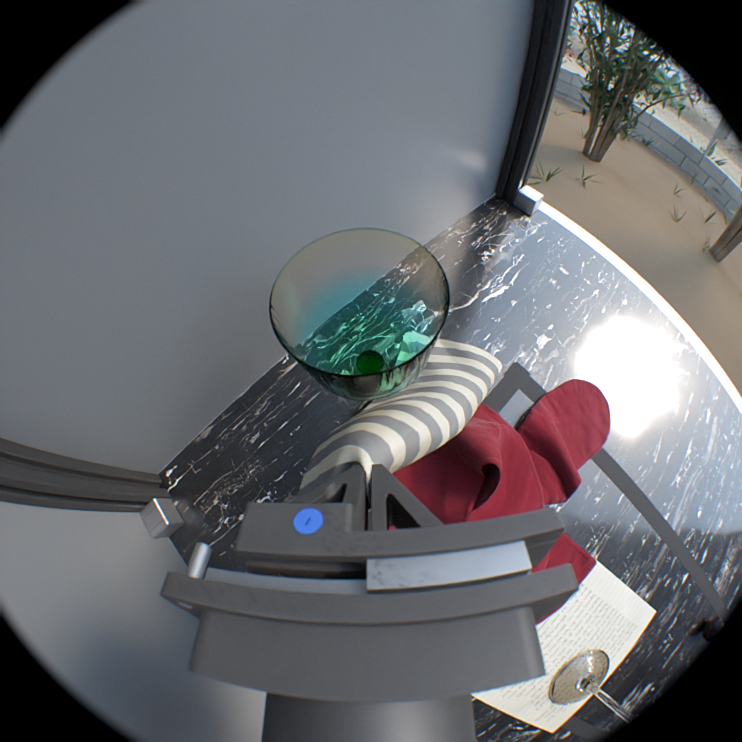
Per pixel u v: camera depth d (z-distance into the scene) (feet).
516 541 0.210
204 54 0.235
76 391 0.450
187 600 0.177
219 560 0.746
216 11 0.184
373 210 0.765
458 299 1.000
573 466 0.700
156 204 0.370
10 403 0.318
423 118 0.605
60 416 0.440
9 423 0.329
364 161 0.610
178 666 0.393
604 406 0.811
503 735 0.437
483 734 0.453
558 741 0.369
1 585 0.172
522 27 0.455
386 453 0.438
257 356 0.864
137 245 0.392
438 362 0.848
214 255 0.529
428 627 0.168
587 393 0.833
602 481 0.734
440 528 0.227
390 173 0.696
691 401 0.772
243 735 0.316
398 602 0.179
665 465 0.711
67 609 0.279
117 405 0.564
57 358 0.378
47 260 0.275
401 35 0.372
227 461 0.859
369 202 0.731
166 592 0.180
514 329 0.943
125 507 0.658
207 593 0.184
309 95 0.398
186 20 0.172
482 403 0.863
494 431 0.719
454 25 0.391
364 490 0.373
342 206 0.678
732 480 0.614
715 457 0.671
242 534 0.235
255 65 0.297
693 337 0.874
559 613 0.602
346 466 0.446
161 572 0.621
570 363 0.883
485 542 0.209
